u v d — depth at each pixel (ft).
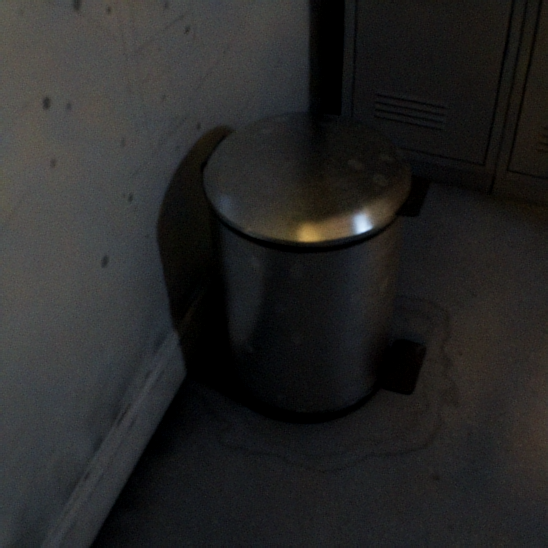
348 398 3.526
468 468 3.384
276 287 2.965
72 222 2.499
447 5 3.965
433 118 4.476
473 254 4.370
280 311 3.056
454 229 4.524
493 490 3.298
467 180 4.739
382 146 3.047
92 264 2.696
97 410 2.997
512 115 4.277
